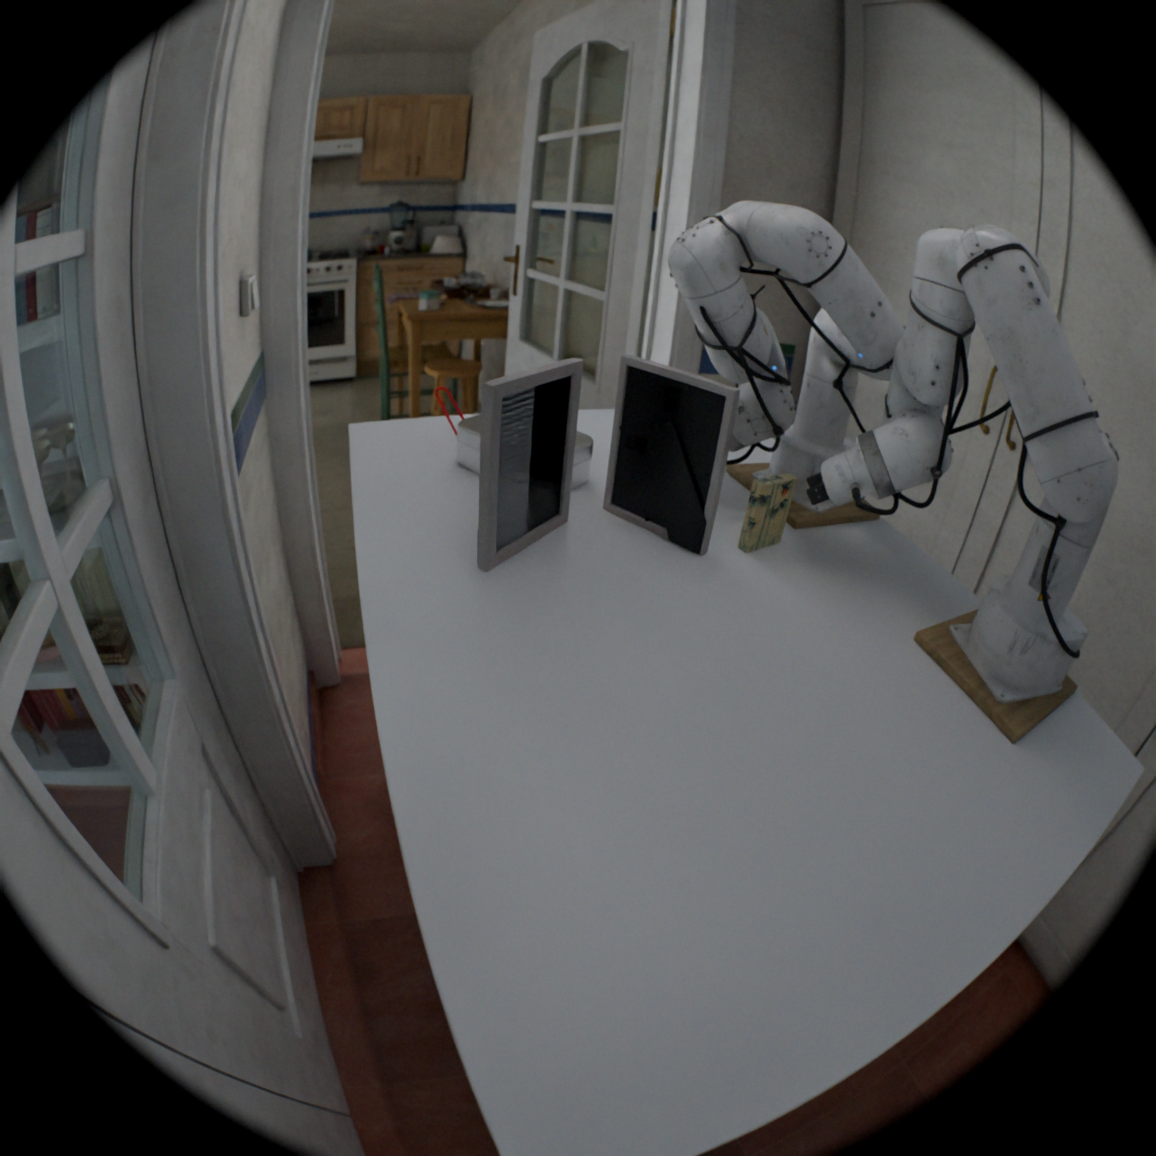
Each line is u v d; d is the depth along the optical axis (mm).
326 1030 792
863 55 1015
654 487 721
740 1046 244
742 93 1133
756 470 911
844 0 989
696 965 297
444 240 3733
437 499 769
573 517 757
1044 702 481
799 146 1252
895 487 608
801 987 276
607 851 372
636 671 531
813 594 655
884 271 1247
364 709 1572
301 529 1365
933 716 490
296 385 1198
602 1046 248
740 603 630
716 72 1077
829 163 1300
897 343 625
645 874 357
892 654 569
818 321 744
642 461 719
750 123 1186
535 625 574
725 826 393
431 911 319
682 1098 215
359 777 1374
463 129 3511
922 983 261
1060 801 378
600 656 544
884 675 540
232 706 850
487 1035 249
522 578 637
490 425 558
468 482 816
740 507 824
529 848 370
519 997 274
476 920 318
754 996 275
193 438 634
